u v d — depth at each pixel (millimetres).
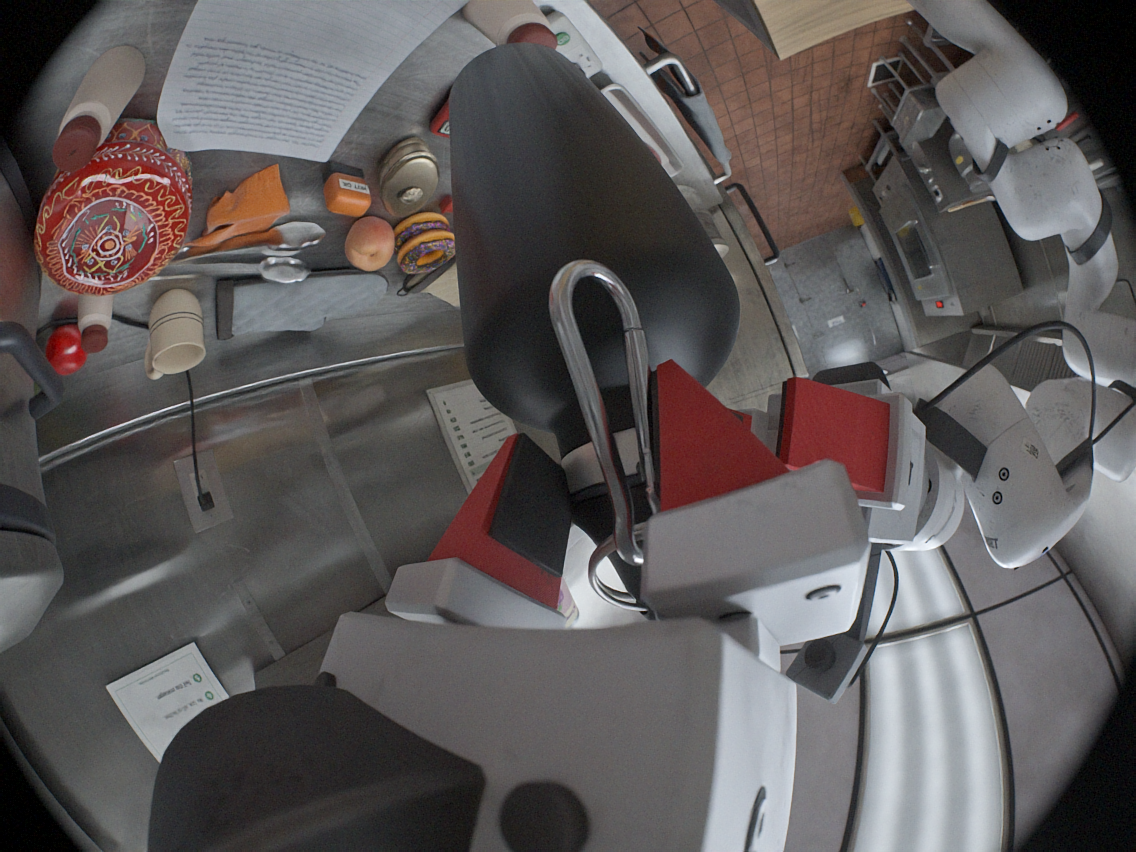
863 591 124
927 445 120
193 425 376
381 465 714
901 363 3916
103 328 159
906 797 288
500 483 80
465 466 875
